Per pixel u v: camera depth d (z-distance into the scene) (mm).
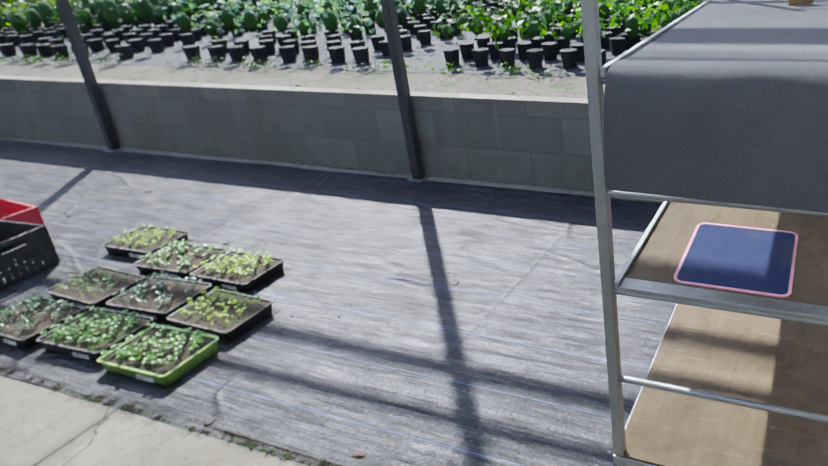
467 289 2675
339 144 4168
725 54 1297
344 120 4079
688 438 1590
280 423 1981
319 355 2300
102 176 4334
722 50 1340
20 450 1935
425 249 3043
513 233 3155
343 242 3164
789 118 1084
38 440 1971
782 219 1642
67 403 2128
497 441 1861
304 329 2461
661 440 1589
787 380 1771
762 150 1114
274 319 2539
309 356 2298
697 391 1413
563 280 2702
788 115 1084
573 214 3330
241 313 2507
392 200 3646
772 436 1582
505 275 2769
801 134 1082
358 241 3166
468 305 2559
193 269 2888
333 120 4112
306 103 4141
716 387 1760
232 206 3694
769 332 1982
